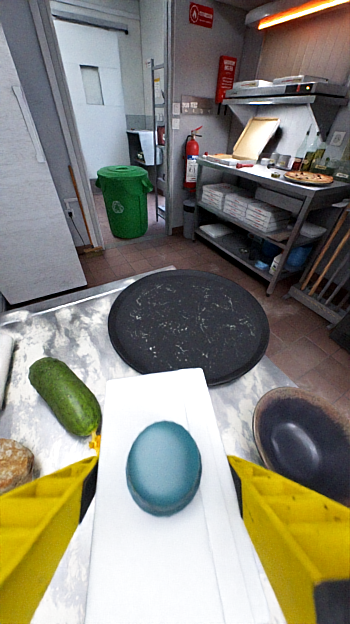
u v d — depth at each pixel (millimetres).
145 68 3359
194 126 2177
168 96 1943
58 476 88
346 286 1874
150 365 348
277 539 57
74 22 2817
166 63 1809
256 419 243
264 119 1911
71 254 1629
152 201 3940
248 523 77
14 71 981
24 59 1404
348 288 1866
